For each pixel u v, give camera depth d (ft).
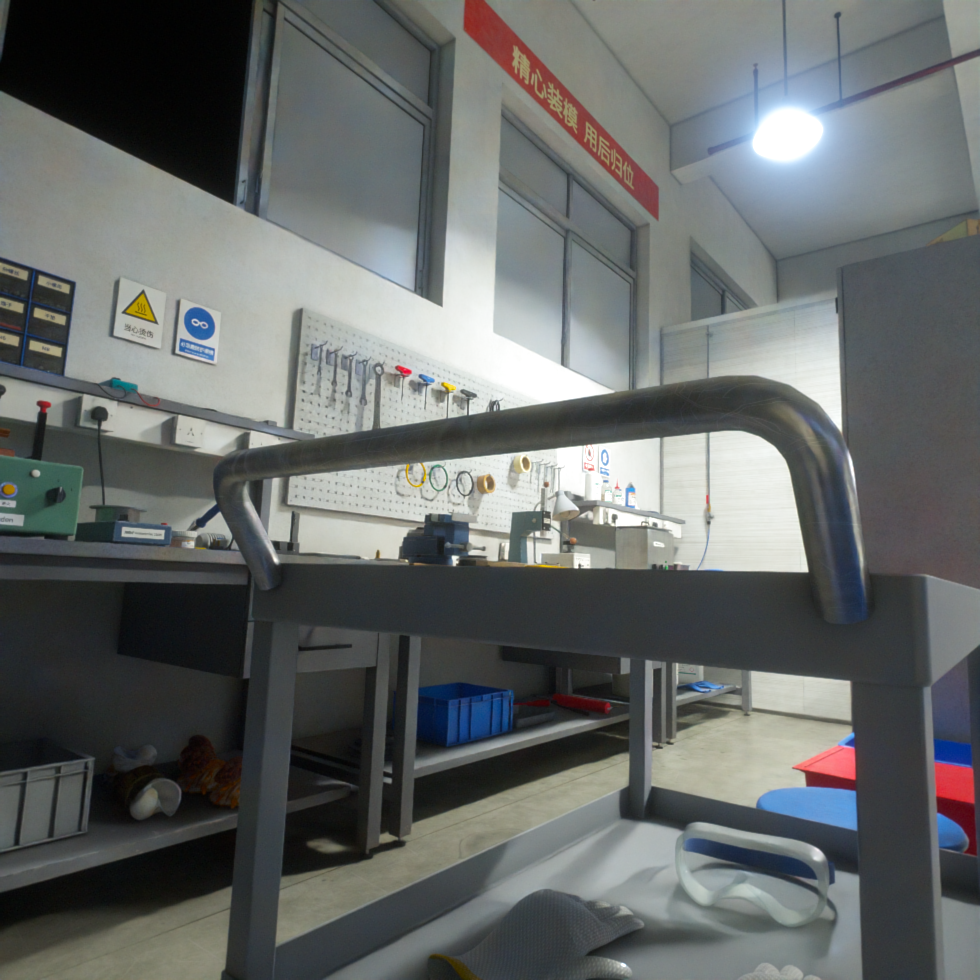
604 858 2.798
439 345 11.199
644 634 1.126
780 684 15.043
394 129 11.279
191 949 4.830
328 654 6.237
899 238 24.203
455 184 11.754
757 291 24.705
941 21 15.299
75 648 6.763
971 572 5.960
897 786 0.898
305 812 7.723
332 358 9.352
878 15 15.353
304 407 8.958
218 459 8.060
